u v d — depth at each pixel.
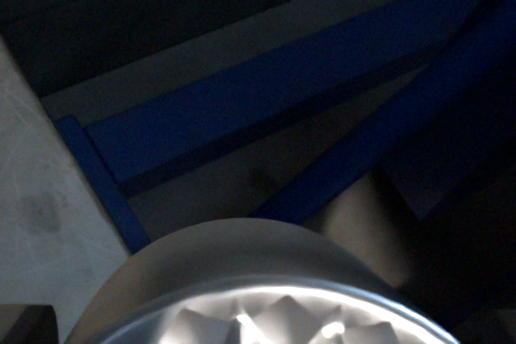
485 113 1.168
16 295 0.299
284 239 0.093
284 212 1.137
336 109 1.469
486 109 1.164
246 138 1.374
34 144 0.320
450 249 1.422
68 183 0.318
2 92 0.325
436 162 1.269
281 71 1.384
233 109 1.340
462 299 1.316
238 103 1.345
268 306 0.070
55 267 0.306
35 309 0.092
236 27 1.482
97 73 1.380
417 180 1.312
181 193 1.350
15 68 0.330
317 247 0.092
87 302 0.304
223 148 1.357
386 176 1.444
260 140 1.414
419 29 1.477
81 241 0.311
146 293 0.073
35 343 0.088
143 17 1.315
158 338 0.070
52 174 0.318
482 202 1.469
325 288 0.069
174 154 1.290
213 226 0.106
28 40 1.207
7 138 0.319
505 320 0.090
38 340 0.089
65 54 1.285
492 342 0.093
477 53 1.015
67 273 0.306
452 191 1.268
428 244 1.416
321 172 1.110
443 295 1.390
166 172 1.314
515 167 1.510
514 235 1.460
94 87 1.381
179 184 1.354
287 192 1.135
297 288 0.069
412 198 1.334
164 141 1.294
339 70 1.410
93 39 1.292
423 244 1.414
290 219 1.140
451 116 1.215
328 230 1.384
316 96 1.385
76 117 1.355
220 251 0.084
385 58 1.439
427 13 1.493
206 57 1.447
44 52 1.252
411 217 1.427
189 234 0.104
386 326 0.070
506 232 1.458
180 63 1.432
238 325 0.086
